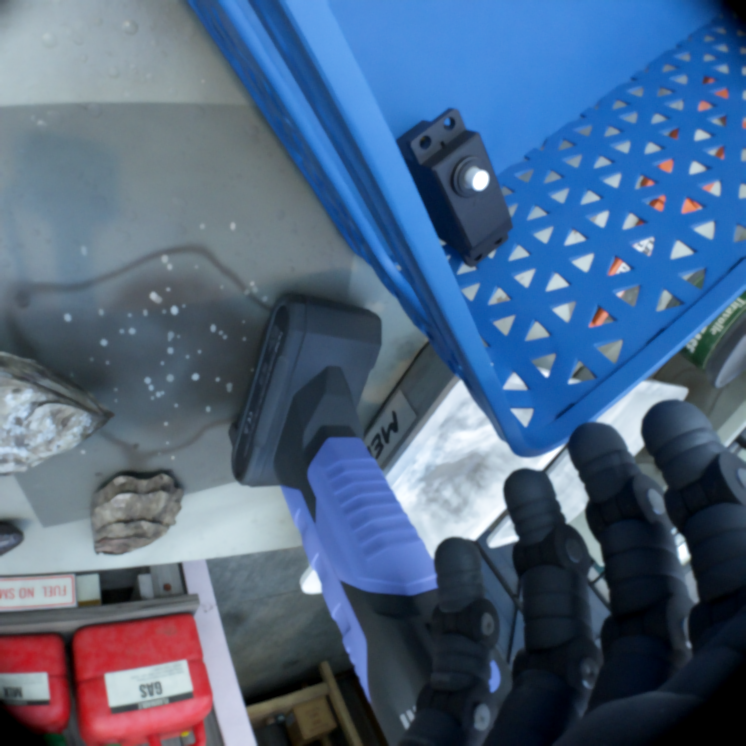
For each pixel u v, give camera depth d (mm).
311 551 160
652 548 85
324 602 2731
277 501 286
